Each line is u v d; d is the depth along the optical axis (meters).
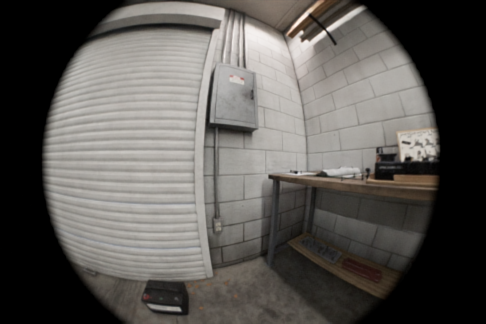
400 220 0.271
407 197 0.114
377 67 0.339
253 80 0.816
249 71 0.801
